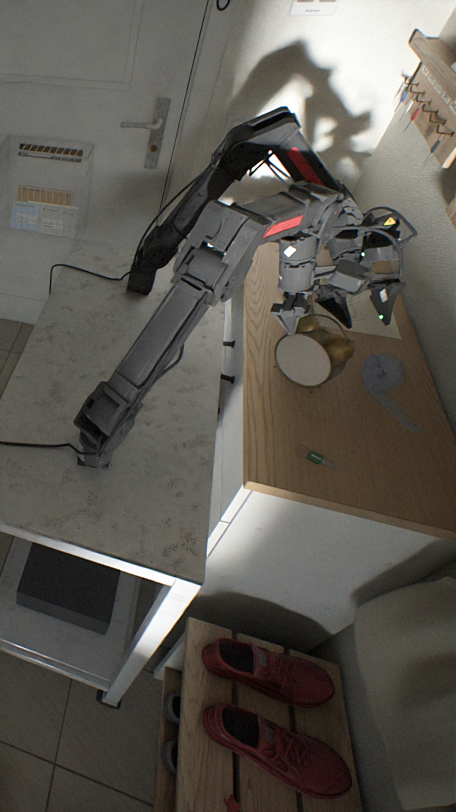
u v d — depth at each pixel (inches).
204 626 45.77
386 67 57.58
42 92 70.58
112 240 83.34
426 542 33.21
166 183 73.90
